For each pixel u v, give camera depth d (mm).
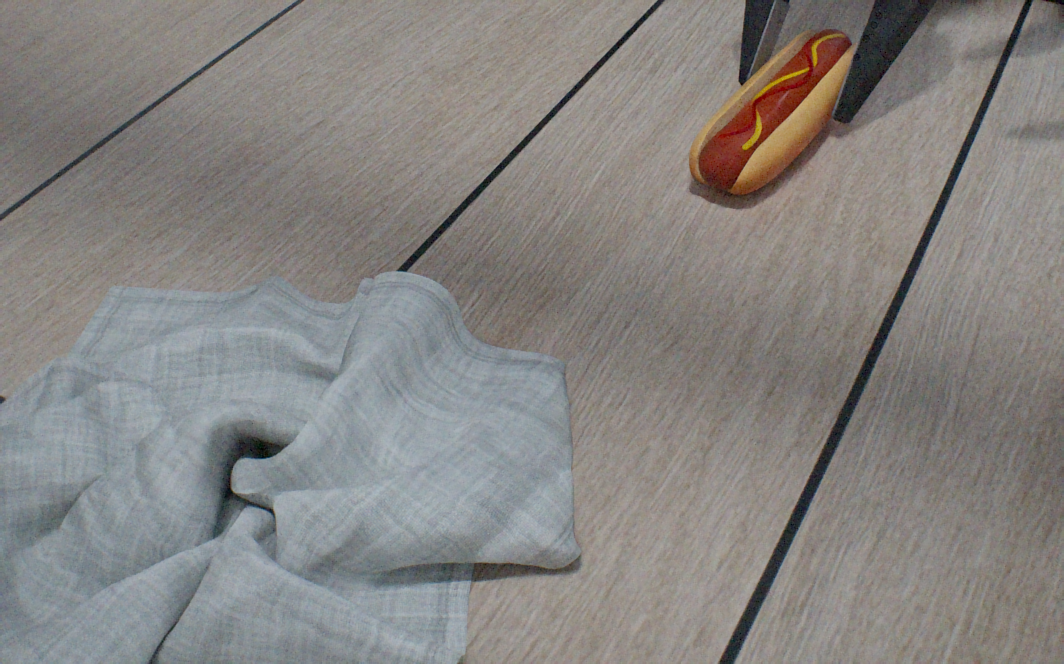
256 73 736
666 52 742
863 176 635
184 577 410
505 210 620
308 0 810
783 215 610
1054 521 451
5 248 604
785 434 493
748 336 541
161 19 796
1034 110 680
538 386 507
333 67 739
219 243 604
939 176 633
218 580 398
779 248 589
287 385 521
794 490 470
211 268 588
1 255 599
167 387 518
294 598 389
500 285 573
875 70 644
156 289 574
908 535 450
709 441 492
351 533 421
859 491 468
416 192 634
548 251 593
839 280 569
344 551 423
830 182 631
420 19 784
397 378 493
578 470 482
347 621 384
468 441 462
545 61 737
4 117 705
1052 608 419
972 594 427
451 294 569
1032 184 624
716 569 441
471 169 649
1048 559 437
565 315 555
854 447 486
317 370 514
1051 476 469
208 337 521
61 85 732
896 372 519
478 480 442
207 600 396
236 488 449
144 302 567
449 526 427
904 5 636
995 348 529
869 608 424
